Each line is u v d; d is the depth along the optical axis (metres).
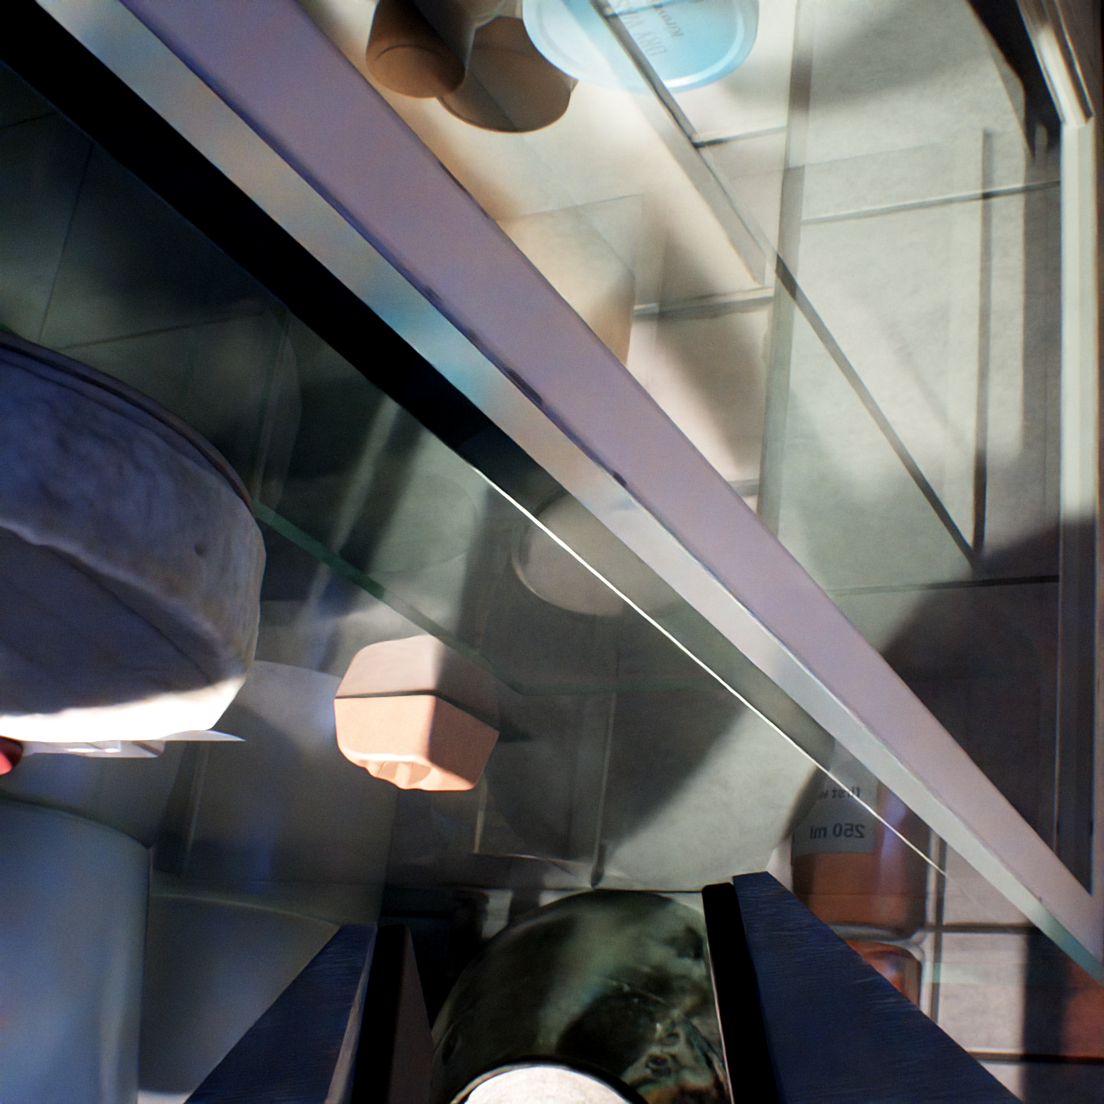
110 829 0.556
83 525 0.232
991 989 0.668
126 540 0.237
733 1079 0.088
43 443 0.230
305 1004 0.094
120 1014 0.543
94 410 0.239
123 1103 0.538
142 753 0.399
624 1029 0.468
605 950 0.497
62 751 0.407
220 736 0.387
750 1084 0.085
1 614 0.266
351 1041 0.092
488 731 0.386
